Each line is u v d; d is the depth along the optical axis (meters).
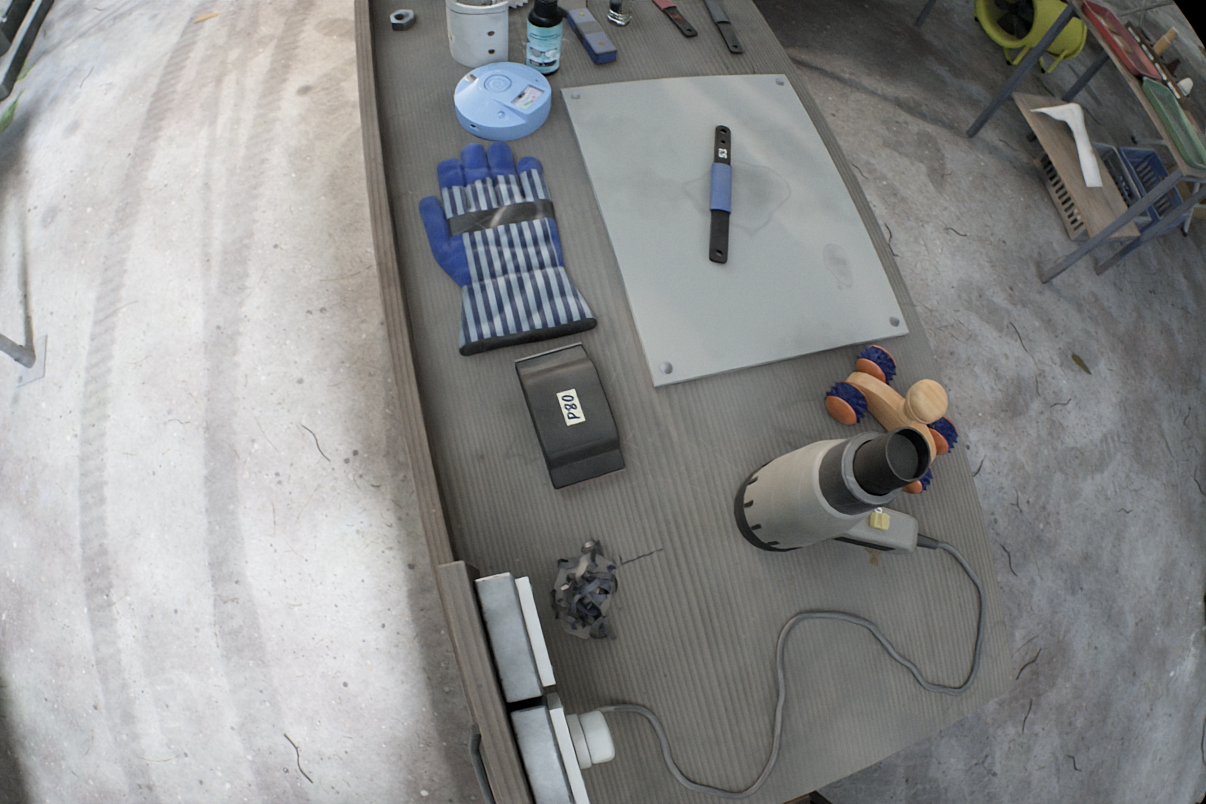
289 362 1.420
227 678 1.227
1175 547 1.472
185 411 1.371
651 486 0.611
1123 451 1.538
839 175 0.714
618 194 0.679
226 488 1.336
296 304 1.457
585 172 0.694
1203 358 1.694
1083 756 1.282
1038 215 1.732
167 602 1.255
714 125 0.716
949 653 0.587
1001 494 1.465
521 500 0.600
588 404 0.589
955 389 1.528
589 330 0.646
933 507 0.626
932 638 0.590
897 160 1.711
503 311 0.622
